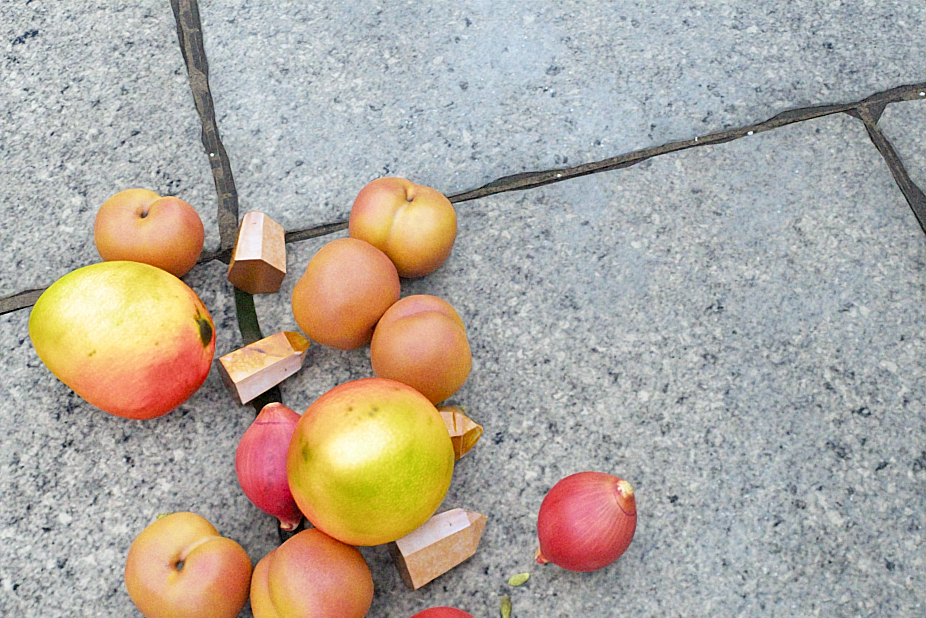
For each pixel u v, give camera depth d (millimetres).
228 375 967
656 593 906
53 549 937
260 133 1153
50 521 949
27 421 996
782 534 927
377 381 842
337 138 1147
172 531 864
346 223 1098
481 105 1164
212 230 1094
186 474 967
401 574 908
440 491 844
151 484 963
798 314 1031
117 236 1007
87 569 927
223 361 969
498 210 1098
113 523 947
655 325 1029
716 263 1061
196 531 870
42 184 1127
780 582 908
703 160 1121
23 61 1210
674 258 1065
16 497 960
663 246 1072
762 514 936
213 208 1107
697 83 1172
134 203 1023
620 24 1216
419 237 1000
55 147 1150
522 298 1047
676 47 1197
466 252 1074
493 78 1182
